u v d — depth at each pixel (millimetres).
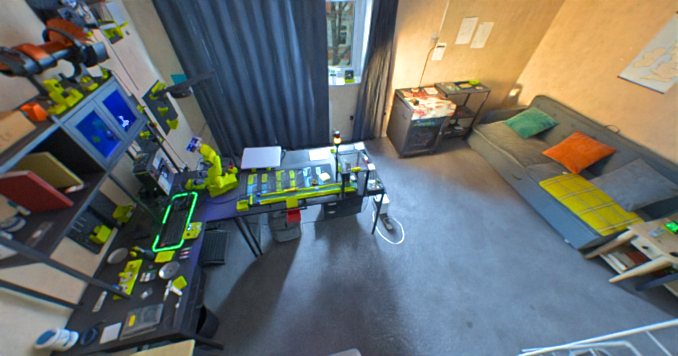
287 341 1776
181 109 2783
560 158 2654
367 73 2793
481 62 3184
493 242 2415
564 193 2361
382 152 3473
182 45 2224
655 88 2210
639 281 2148
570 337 1823
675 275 1852
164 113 2340
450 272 2181
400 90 3087
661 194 2047
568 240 2342
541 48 3144
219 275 2127
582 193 2342
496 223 2587
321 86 2817
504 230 2523
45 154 1040
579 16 2698
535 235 2484
